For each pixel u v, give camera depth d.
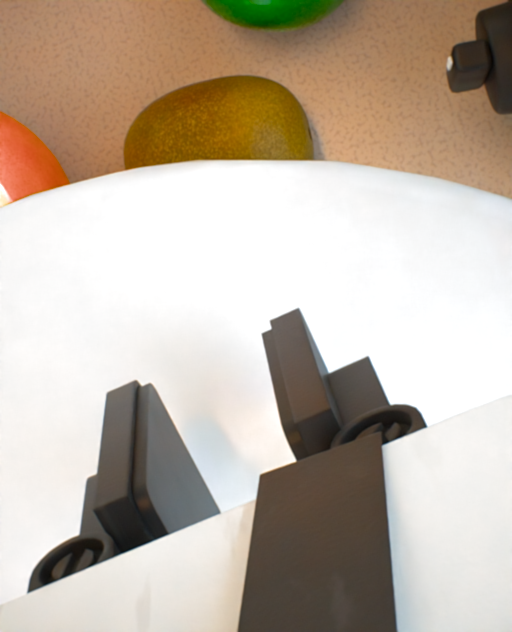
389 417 0.136
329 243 0.194
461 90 0.333
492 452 0.091
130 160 0.372
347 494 0.092
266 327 0.196
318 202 0.194
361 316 0.193
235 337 0.197
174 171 0.199
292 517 0.092
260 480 0.102
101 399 0.202
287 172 0.195
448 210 0.191
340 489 0.093
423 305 0.191
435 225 0.191
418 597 0.078
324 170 0.194
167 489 0.154
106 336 0.201
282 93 0.366
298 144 0.364
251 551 0.089
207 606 0.088
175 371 0.199
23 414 0.204
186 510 0.160
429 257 0.191
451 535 0.083
